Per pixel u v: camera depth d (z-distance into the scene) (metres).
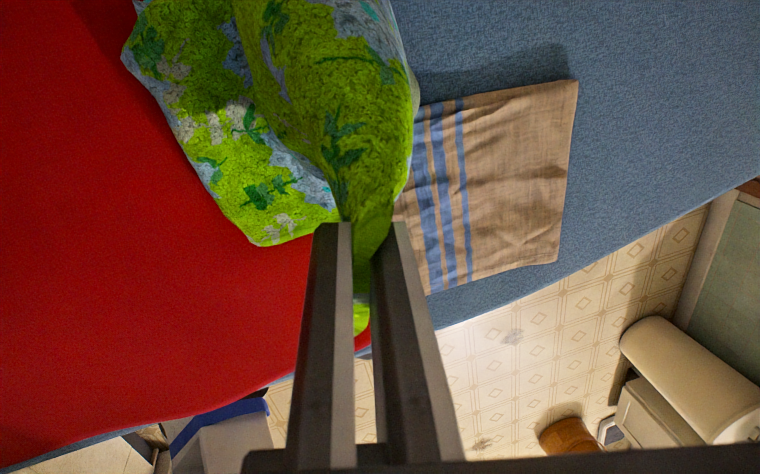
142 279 0.244
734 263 1.609
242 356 0.297
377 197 0.086
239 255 0.251
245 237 0.246
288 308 0.284
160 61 0.163
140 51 0.161
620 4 0.228
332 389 0.052
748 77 0.278
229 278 0.258
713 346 1.828
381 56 0.111
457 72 0.226
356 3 0.118
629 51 0.245
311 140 0.106
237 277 0.259
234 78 0.183
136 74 0.170
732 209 1.551
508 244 0.299
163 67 0.164
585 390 2.182
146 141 0.204
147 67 0.164
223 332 0.281
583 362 2.025
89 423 0.294
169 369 0.287
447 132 0.237
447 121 0.231
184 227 0.233
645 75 0.257
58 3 0.168
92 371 0.271
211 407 0.317
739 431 1.513
